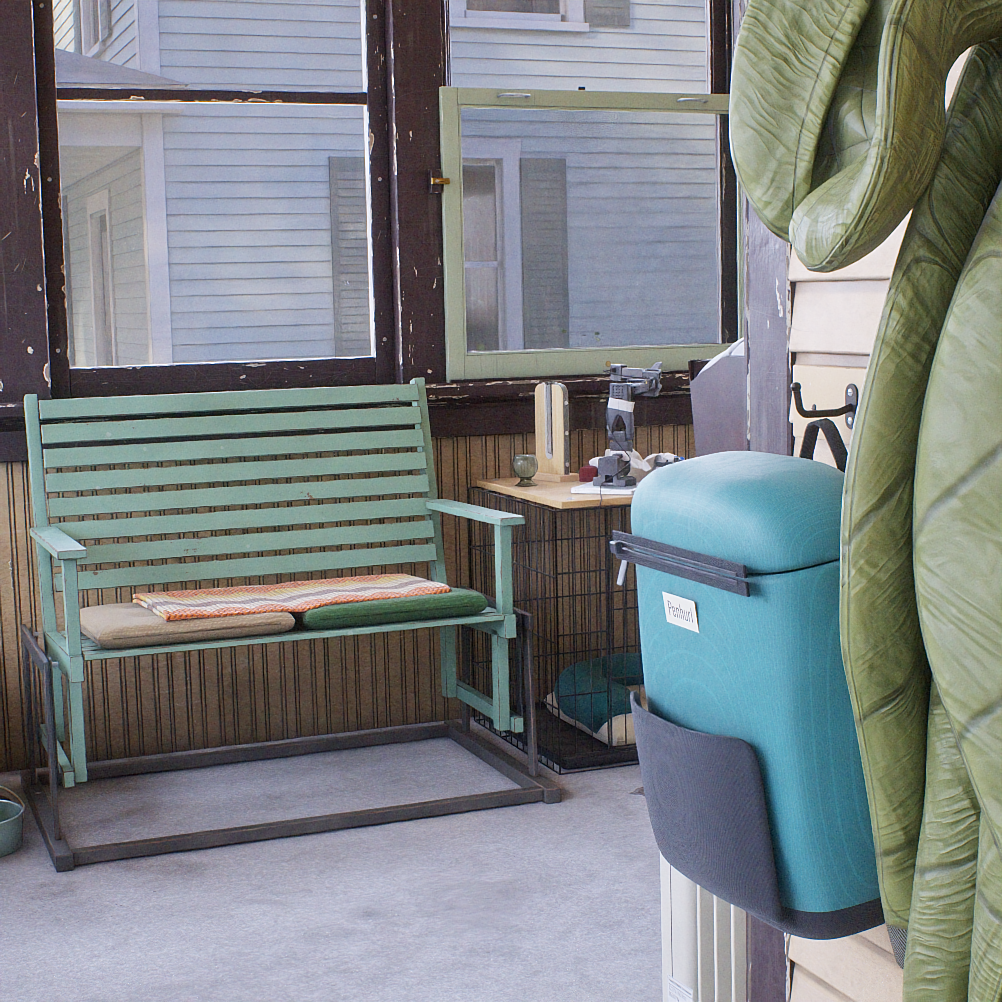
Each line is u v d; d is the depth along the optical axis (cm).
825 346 160.7
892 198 108.5
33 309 408.0
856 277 154.9
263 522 408.2
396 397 425.1
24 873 341.8
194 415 421.9
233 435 427.9
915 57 105.8
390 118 438.8
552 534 466.4
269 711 441.4
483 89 442.1
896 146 105.9
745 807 141.8
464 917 313.1
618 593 475.6
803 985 173.3
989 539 113.5
